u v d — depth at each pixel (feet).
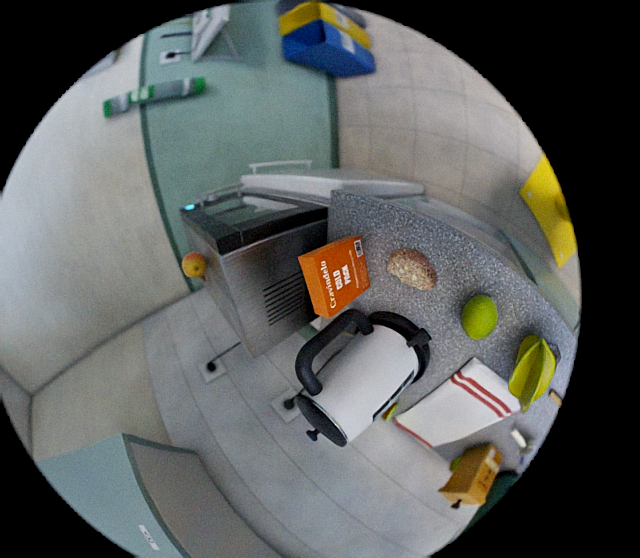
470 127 0.778
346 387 0.747
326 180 1.153
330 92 2.078
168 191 1.942
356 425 0.650
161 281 2.571
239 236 0.926
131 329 2.452
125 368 1.880
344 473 1.015
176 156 1.711
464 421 0.612
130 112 0.859
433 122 1.273
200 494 0.680
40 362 1.070
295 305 1.570
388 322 0.969
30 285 0.795
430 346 0.812
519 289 0.281
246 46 0.799
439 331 0.734
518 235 0.981
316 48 0.793
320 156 3.047
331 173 1.637
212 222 1.099
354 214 0.908
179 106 1.225
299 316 1.707
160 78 0.712
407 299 0.860
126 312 2.345
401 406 1.187
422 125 1.477
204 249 1.208
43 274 0.984
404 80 0.981
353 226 0.956
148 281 2.414
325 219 1.266
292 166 2.868
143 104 0.890
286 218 1.045
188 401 1.617
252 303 1.246
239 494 0.903
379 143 2.380
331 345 1.752
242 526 0.591
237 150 2.165
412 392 1.036
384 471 0.936
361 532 0.469
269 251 1.104
